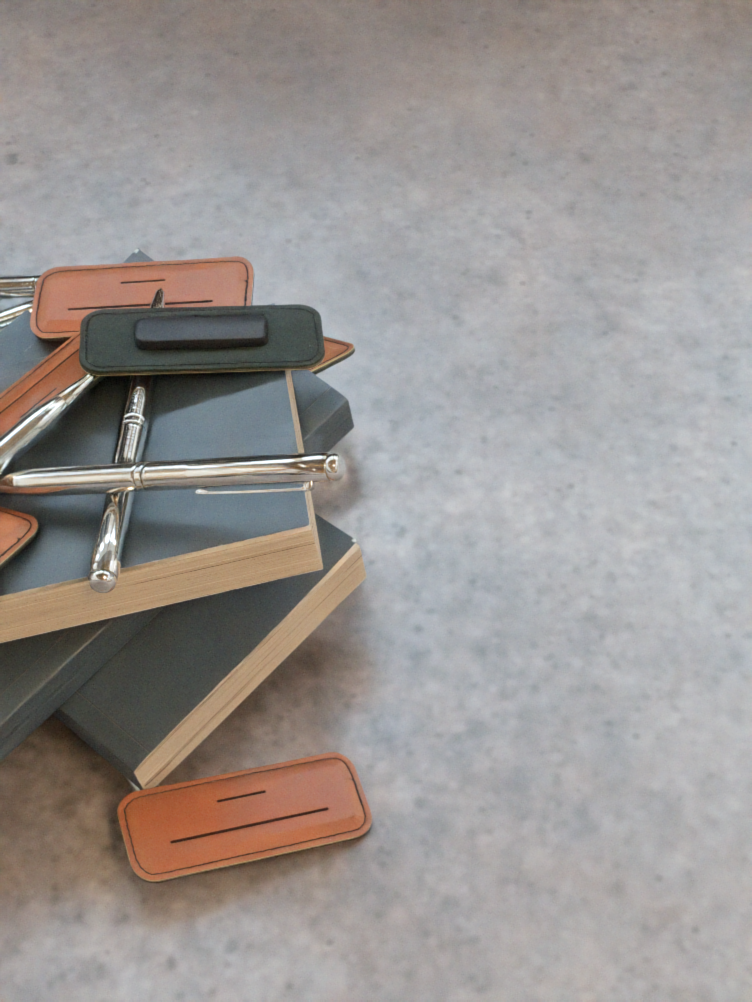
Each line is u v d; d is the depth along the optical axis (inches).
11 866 23.95
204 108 33.12
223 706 24.44
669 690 25.46
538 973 22.95
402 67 33.74
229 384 24.32
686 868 23.80
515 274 30.45
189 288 26.39
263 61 33.90
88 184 31.92
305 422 25.25
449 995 22.79
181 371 24.07
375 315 29.92
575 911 23.46
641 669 25.67
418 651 25.91
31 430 23.34
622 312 29.88
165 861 23.30
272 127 32.78
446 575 26.71
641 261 30.59
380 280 30.40
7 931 23.40
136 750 23.65
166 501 23.10
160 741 23.67
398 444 28.24
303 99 33.23
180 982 22.94
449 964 23.04
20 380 24.89
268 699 25.45
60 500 23.46
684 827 24.16
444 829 24.19
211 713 24.28
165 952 23.19
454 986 22.86
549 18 34.55
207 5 34.93
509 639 26.01
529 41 34.15
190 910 23.53
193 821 23.70
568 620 26.20
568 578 26.65
